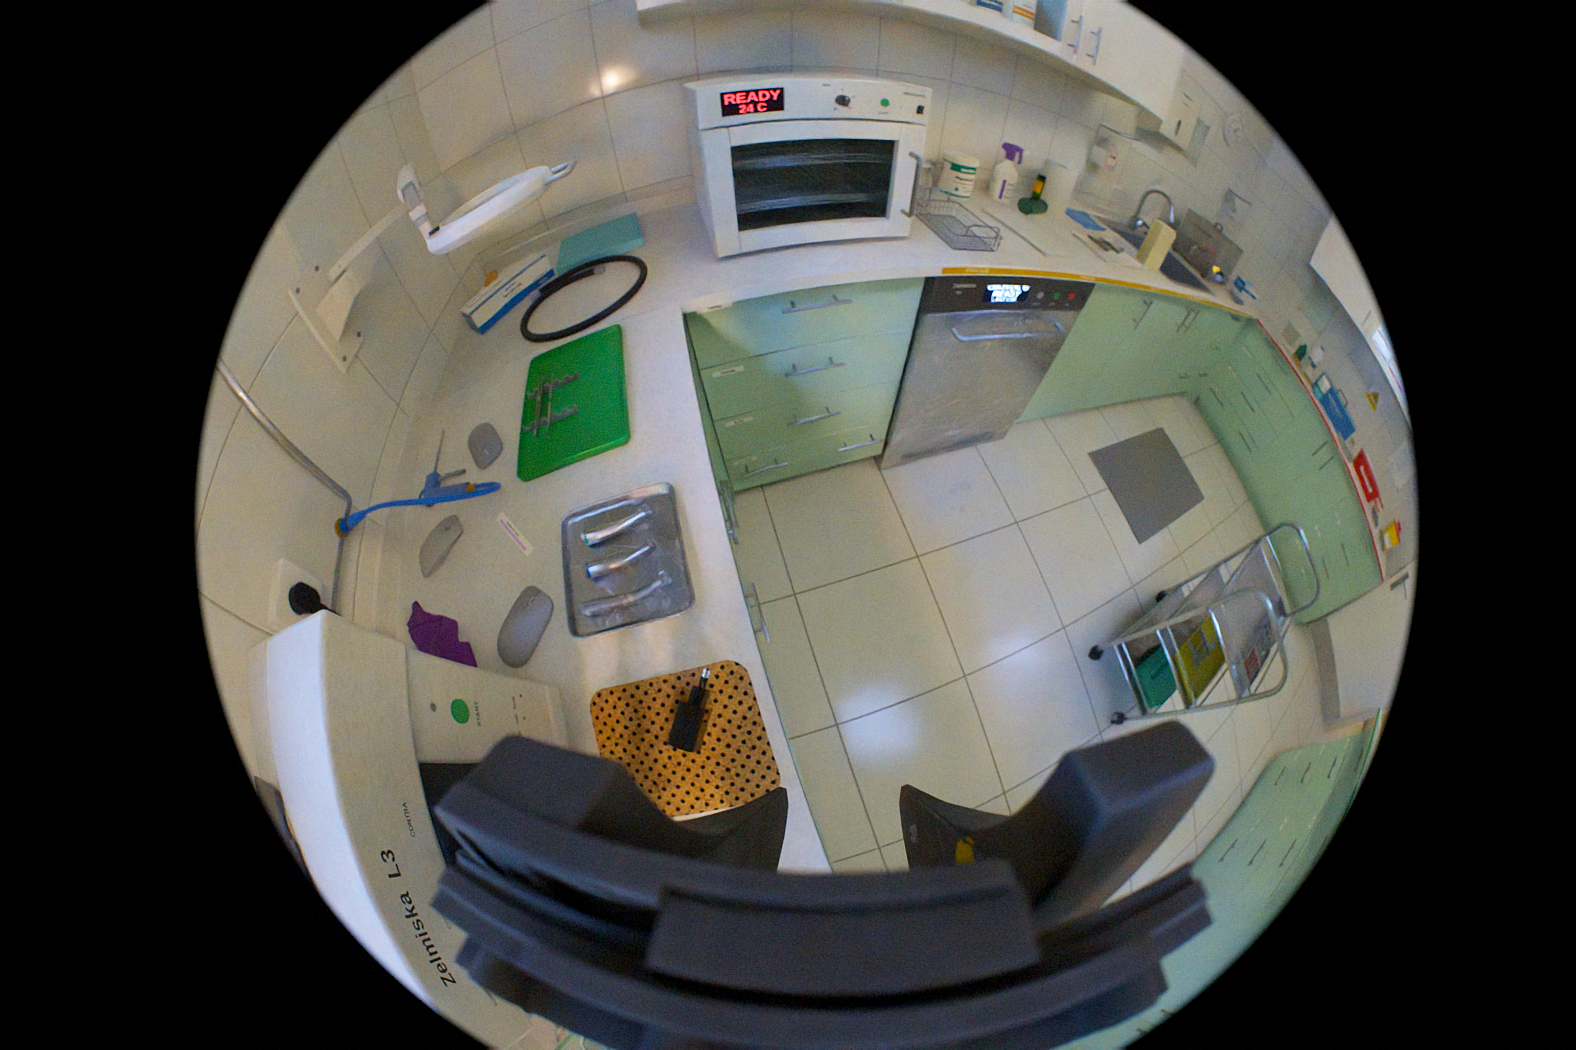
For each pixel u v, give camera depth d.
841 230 0.730
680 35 0.425
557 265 0.753
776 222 0.745
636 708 0.389
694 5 0.274
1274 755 0.875
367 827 0.072
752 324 0.828
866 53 0.569
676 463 0.522
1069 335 1.118
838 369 1.036
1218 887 0.450
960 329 0.960
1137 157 0.821
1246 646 0.640
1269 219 0.714
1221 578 0.964
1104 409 1.779
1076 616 1.322
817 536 1.460
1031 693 1.211
